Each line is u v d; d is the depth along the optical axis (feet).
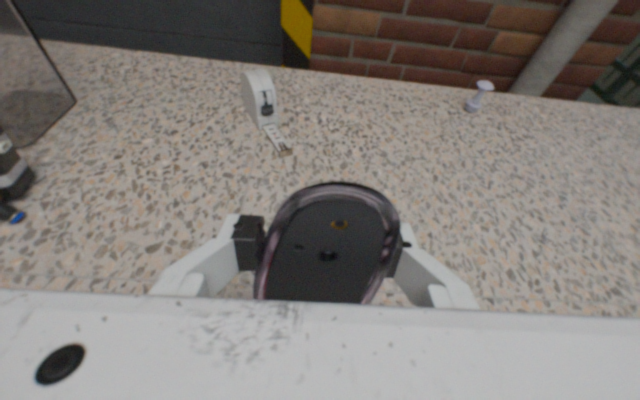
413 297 0.341
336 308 0.234
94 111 1.146
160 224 0.864
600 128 1.527
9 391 0.172
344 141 1.211
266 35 3.060
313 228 0.249
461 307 0.268
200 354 0.196
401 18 2.317
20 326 0.204
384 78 2.719
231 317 0.219
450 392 0.185
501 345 0.213
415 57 2.564
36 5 2.798
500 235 0.990
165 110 1.202
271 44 3.137
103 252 0.790
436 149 1.250
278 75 1.484
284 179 1.037
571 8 2.093
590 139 1.447
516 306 0.832
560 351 0.212
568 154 1.342
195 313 0.221
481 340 0.215
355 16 2.289
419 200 1.049
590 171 1.280
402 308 0.239
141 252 0.803
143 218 0.870
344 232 0.252
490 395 0.185
